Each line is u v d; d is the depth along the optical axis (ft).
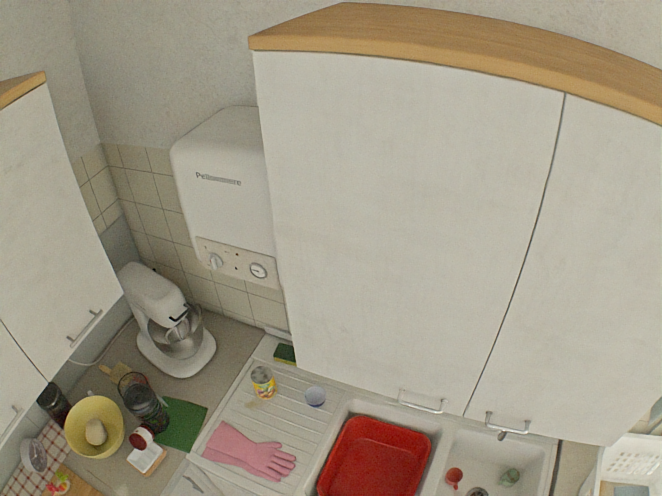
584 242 1.670
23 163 2.545
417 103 1.629
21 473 3.624
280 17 2.711
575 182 1.525
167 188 4.428
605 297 1.783
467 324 2.300
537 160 1.551
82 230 3.327
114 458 3.992
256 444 4.179
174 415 4.463
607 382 2.110
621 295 1.729
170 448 4.146
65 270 3.223
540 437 3.976
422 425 4.435
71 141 3.993
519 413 2.632
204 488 4.750
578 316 1.929
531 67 1.312
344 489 4.325
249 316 5.358
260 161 2.561
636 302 1.705
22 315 2.816
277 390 4.750
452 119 1.609
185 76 3.369
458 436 4.309
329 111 1.817
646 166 1.310
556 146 1.475
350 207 2.120
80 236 3.319
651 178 1.325
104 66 3.625
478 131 1.593
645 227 1.465
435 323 2.399
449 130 1.647
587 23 1.869
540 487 3.534
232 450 4.117
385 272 2.305
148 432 3.925
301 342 3.083
